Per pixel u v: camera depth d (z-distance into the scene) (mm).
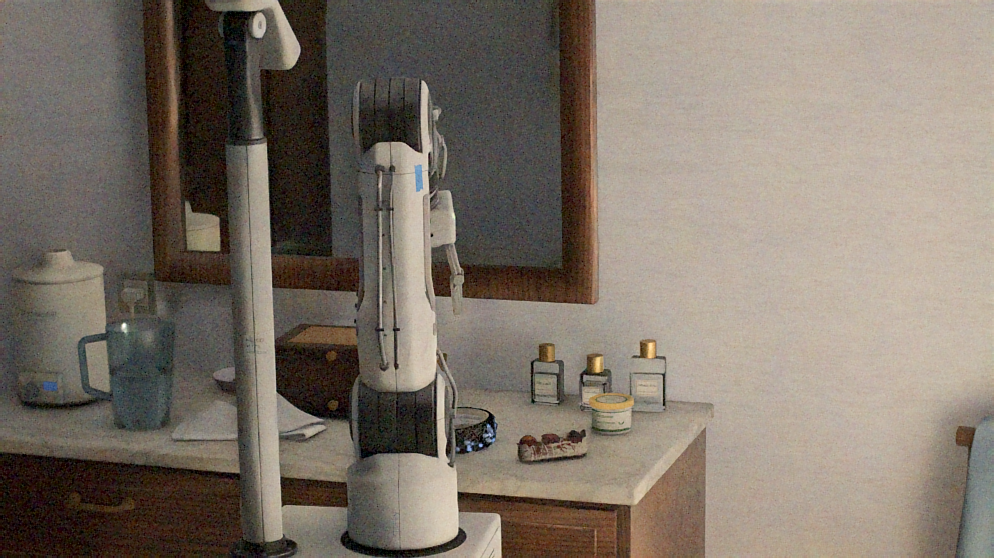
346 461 3567
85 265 3921
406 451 3070
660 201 3841
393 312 3015
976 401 3744
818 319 3798
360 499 3076
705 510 3905
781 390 3843
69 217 4190
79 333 3874
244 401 3026
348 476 3097
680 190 3826
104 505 3710
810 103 3728
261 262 2989
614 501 3418
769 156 3768
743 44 3742
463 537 3132
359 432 3061
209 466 3616
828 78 3711
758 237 3801
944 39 3639
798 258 3788
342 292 4052
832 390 3816
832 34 3694
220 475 3637
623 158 3845
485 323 3981
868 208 3734
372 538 3073
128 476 3689
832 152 3734
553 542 3479
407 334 3018
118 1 4071
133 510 3695
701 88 3779
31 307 3858
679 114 3800
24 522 3770
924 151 3687
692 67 3777
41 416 3847
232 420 3764
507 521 3498
